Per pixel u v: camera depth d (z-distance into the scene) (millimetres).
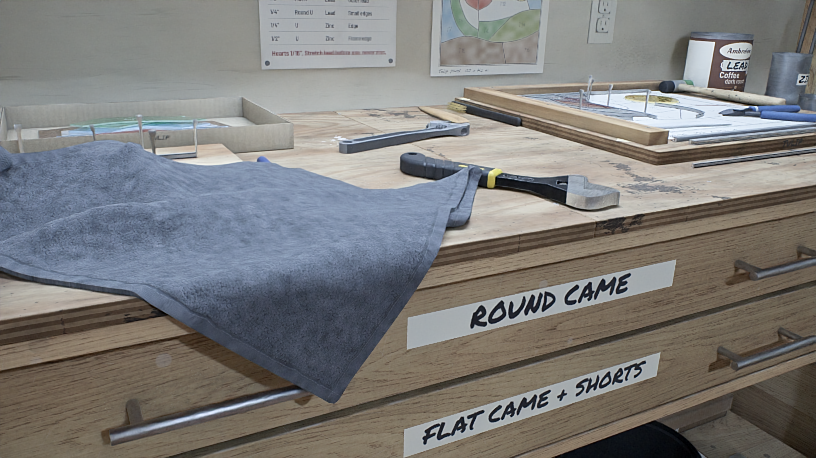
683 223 721
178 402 549
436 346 662
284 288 503
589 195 673
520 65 1373
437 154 903
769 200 776
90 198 581
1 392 481
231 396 570
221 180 646
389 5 1199
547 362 746
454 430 709
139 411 516
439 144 962
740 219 767
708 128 1041
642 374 836
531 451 783
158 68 1054
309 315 516
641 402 854
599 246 670
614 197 689
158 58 1050
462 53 1300
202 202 554
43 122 972
